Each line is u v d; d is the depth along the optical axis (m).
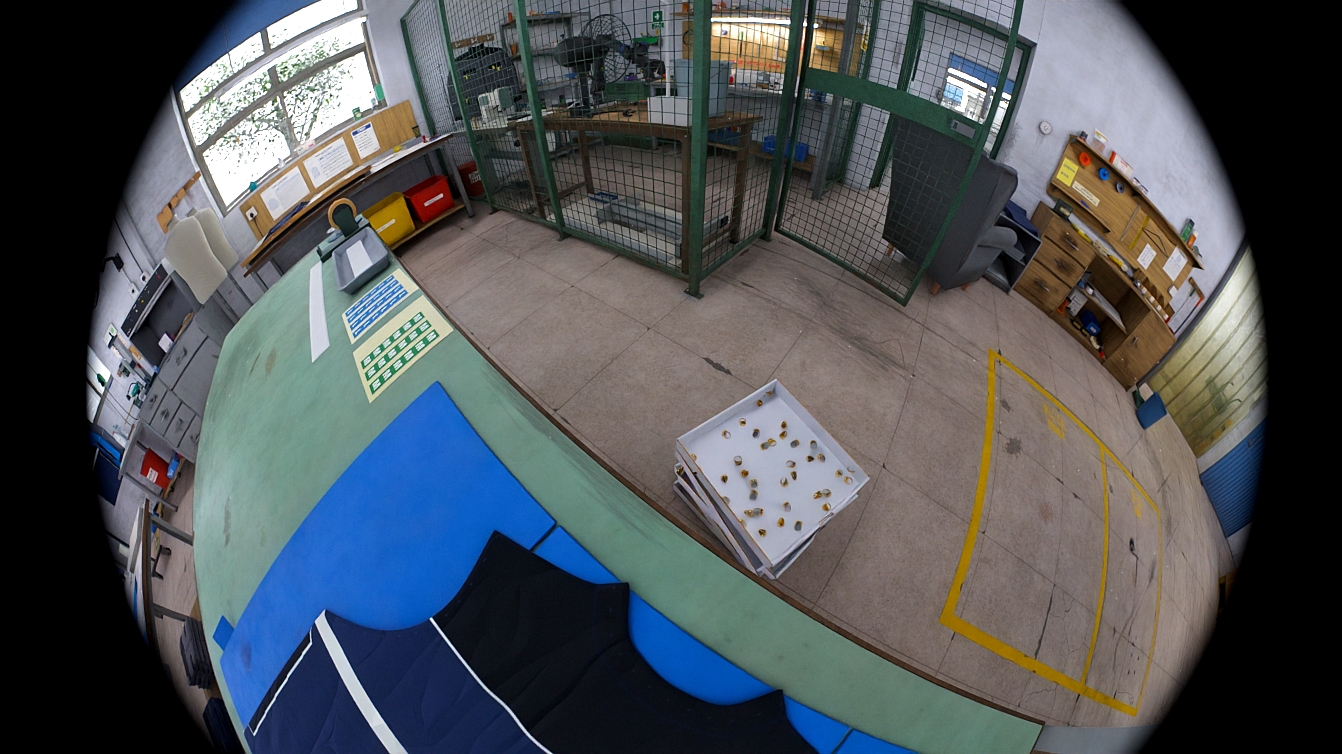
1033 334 1.534
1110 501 0.780
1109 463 0.910
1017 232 1.789
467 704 0.152
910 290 1.437
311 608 0.164
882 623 0.747
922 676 0.165
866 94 0.971
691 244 1.348
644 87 2.587
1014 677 0.498
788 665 0.189
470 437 0.298
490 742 0.134
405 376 0.352
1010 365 1.352
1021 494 0.926
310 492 0.246
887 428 1.150
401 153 1.681
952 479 1.006
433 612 0.197
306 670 0.117
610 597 0.218
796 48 0.971
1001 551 0.808
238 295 1.145
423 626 0.184
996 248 1.339
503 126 1.587
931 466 1.045
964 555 0.830
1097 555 0.649
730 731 0.153
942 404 1.209
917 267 1.854
